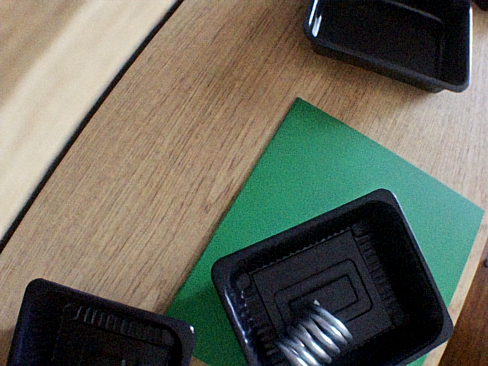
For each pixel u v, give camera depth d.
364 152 0.452
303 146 0.449
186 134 0.448
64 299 0.380
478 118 0.482
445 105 0.483
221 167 0.441
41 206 0.416
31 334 0.339
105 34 0.082
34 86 0.069
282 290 0.405
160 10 0.098
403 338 0.374
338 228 0.419
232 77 0.471
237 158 0.445
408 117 0.473
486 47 0.516
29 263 0.399
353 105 0.472
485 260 1.322
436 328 0.353
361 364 0.364
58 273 0.398
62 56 0.072
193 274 0.404
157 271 0.407
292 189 0.435
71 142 0.463
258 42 0.487
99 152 0.436
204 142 0.447
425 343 0.347
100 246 0.409
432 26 0.515
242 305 0.395
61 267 0.400
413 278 0.380
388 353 0.358
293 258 0.412
